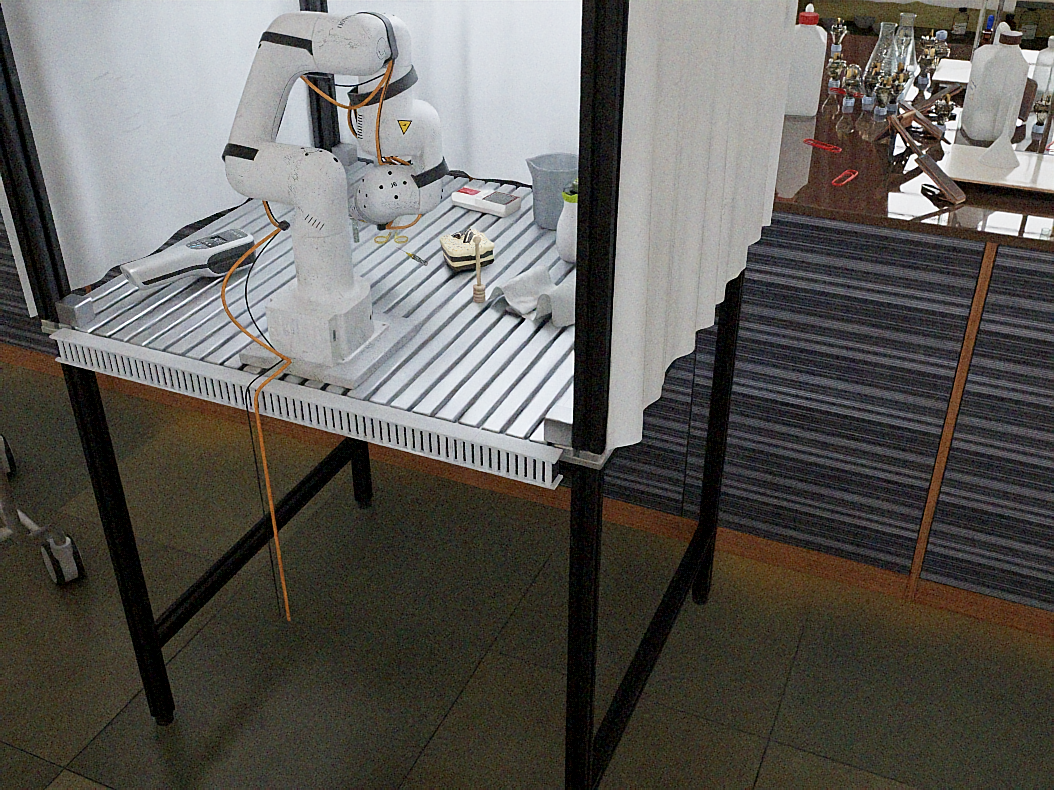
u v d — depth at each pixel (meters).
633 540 2.651
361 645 2.354
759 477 2.465
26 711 2.203
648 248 1.270
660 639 2.061
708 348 2.360
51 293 1.664
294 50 1.519
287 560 2.593
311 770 2.075
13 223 1.639
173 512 2.753
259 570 2.563
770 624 2.403
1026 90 2.519
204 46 1.938
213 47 1.956
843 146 2.373
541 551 2.617
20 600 2.481
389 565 2.576
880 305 2.156
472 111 2.152
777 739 2.132
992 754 2.101
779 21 1.737
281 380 1.559
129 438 3.039
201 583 2.206
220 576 2.225
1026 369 2.099
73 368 1.742
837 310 2.198
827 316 2.213
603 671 2.286
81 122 1.727
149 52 1.831
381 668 2.296
